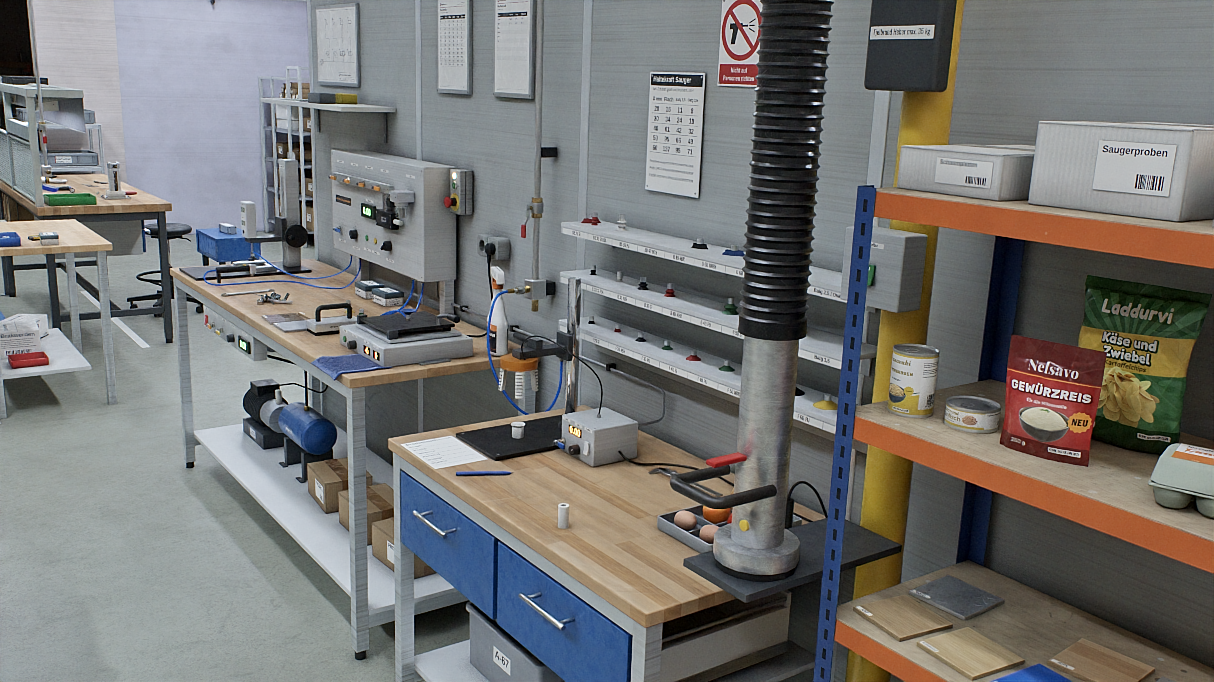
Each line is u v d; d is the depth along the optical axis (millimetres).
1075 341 1931
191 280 4375
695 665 2220
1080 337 1710
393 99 4140
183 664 3243
